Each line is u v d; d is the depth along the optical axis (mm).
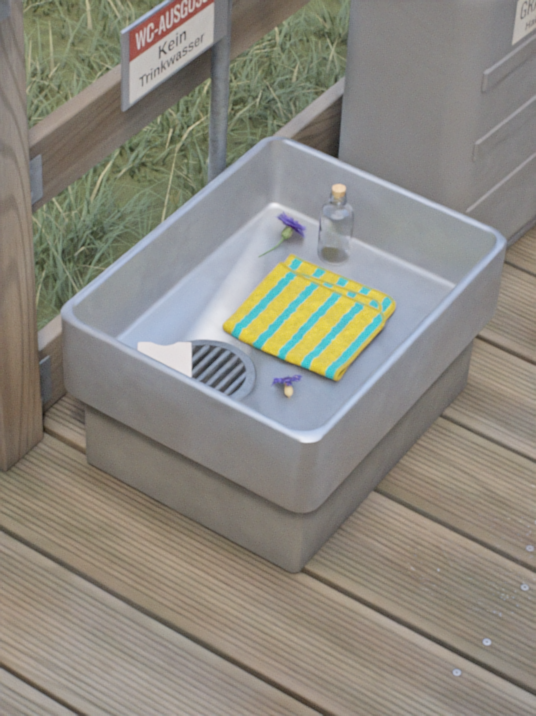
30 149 1942
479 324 2140
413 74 2164
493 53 2122
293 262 2208
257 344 2097
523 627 1996
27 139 1885
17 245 1953
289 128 2462
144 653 1953
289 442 1877
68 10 3754
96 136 2042
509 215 2380
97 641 1962
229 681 1931
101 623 1980
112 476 2137
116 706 1901
